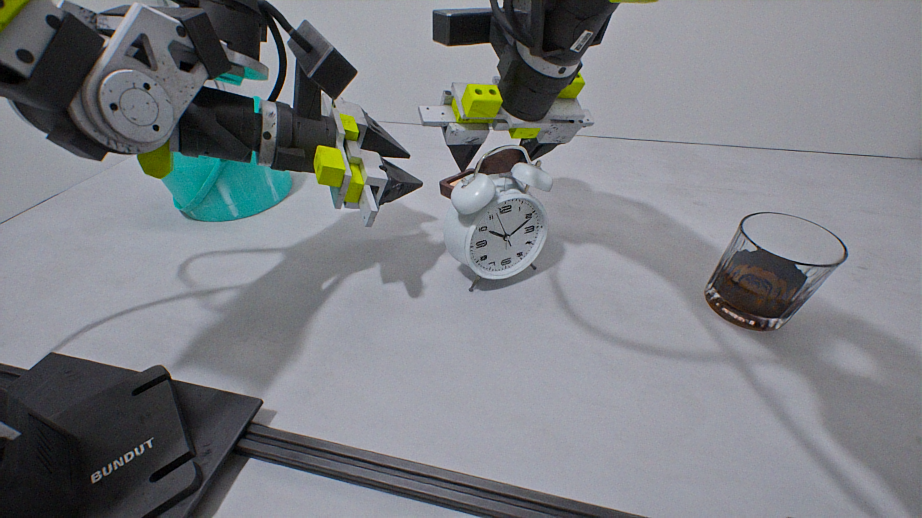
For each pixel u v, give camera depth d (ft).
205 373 1.197
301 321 1.350
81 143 0.736
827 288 1.421
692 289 1.431
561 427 1.045
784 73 2.053
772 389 1.118
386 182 1.162
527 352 1.232
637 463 0.971
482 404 1.100
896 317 1.311
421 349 1.249
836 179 2.022
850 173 2.067
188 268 1.579
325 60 0.913
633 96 2.291
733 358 1.200
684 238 1.666
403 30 2.336
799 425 1.036
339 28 2.412
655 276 1.488
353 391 1.139
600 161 2.231
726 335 1.268
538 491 0.870
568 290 1.440
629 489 0.926
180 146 0.991
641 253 1.595
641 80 2.226
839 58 1.961
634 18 2.043
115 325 1.353
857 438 1.007
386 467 0.921
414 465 0.914
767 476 0.942
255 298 1.441
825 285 1.433
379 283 1.489
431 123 1.184
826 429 1.026
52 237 1.764
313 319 1.356
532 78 1.063
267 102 1.086
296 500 0.922
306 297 1.439
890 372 1.152
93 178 2.195
